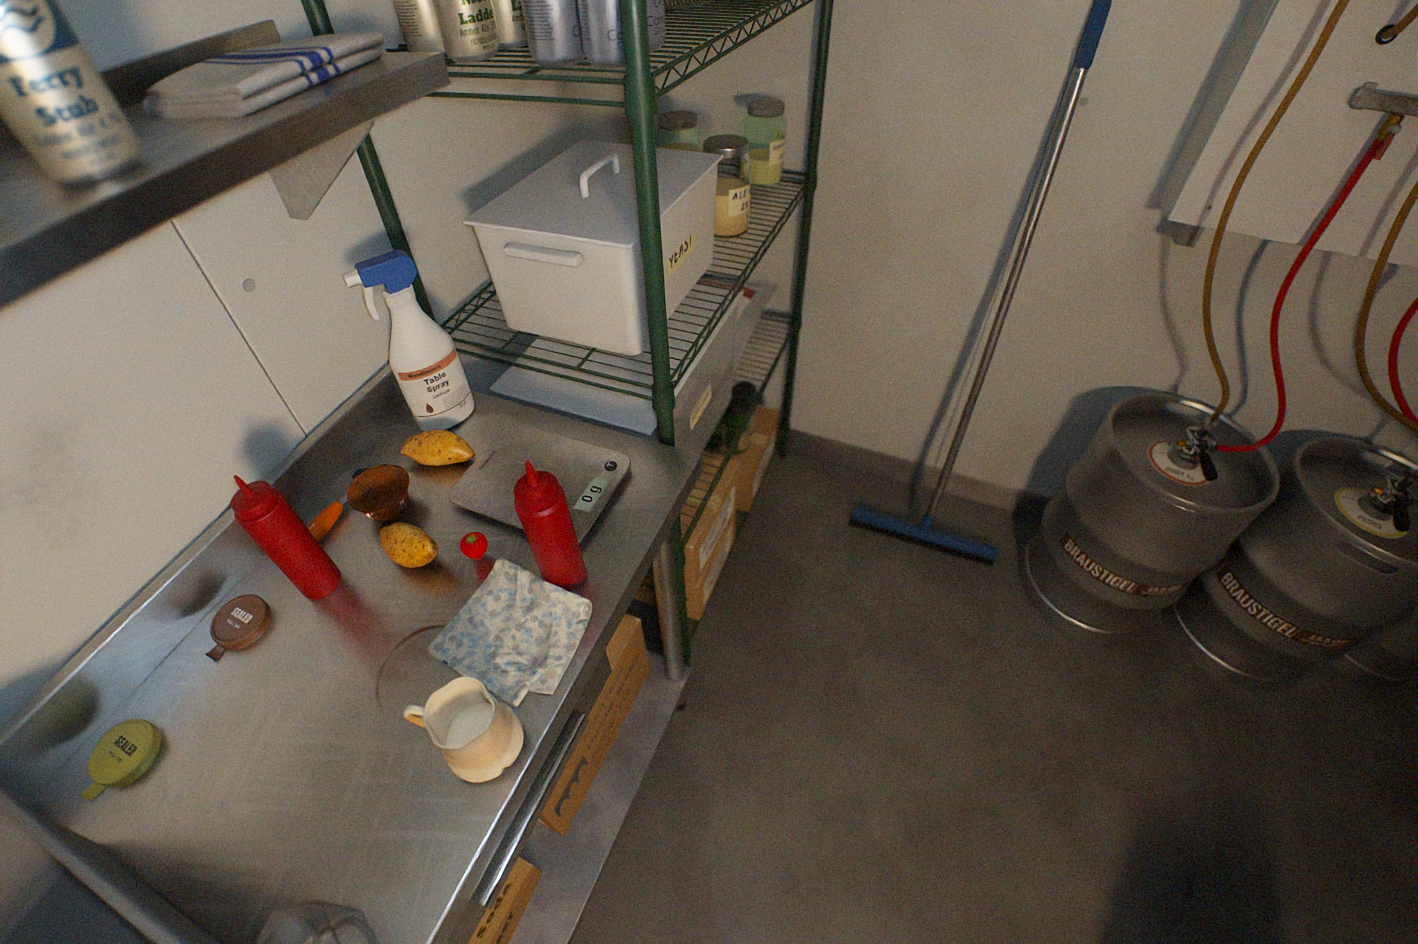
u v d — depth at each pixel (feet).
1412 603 3.755
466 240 3.461
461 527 2.696
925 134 4.217
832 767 4.673
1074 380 5.052
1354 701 4.734
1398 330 3.365
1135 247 4.141
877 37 3.902
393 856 1.797
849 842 4.294
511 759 1.943
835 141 4.508
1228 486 4.215
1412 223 3.076
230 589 2.488
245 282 2.309
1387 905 3.745
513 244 2.765
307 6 2.119
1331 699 4.761
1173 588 4.563
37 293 1.690
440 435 2.868
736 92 4.531
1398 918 3.688
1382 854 3.956
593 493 2.729
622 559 2.558
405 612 2.405
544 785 2.123
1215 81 3.297
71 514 1.930
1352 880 3.865
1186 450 4.239
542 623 2.346
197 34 1.886
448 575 2.524
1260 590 4.345
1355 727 4.587
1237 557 4.525
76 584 1.993
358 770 1.979
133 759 1.957
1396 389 3.528
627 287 2.742
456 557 2.586
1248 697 4.827
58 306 1.750
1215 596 4.716
